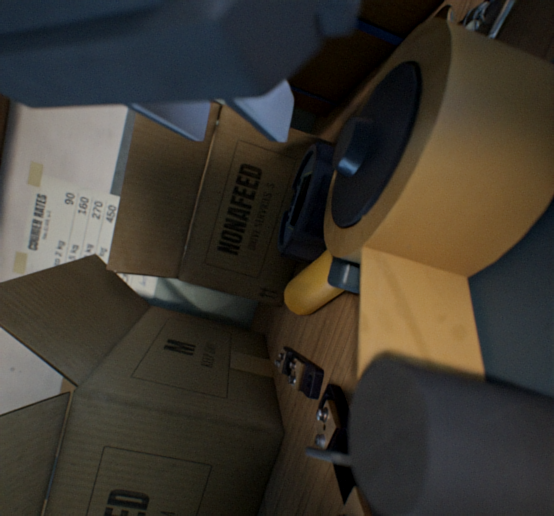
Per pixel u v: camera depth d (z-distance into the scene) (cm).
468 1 19.6
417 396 6.5
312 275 21.9
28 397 73.1
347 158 13.4
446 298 11.8
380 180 11.5
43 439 26.1
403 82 11.8
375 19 27.0
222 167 40.7
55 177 64.3
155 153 37.2
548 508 6.1
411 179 9.8
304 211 25.1
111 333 36.8
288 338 38.4
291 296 26.1
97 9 5.5
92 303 38.1
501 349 10.6
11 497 25.4
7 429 23.3
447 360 10.5
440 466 5.7
